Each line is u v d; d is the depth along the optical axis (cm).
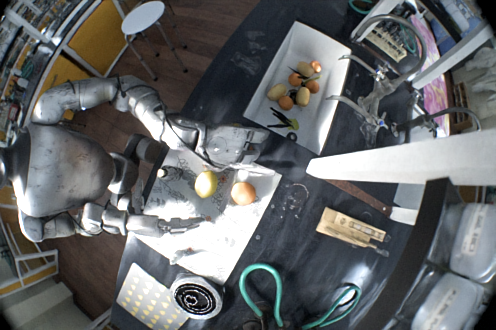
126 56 137.1
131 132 130.3
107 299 116.8
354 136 47.0
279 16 50.7
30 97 50.8
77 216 32.4
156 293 43.0
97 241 122.6
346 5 52.2
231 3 141.3
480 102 69.2
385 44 49.3
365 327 9.7
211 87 48.3
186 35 137.7
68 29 54.5
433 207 9.9
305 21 50.9
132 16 74.5
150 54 136.5
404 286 8.8
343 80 51.0
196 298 41.0
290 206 45.6
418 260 8.9
